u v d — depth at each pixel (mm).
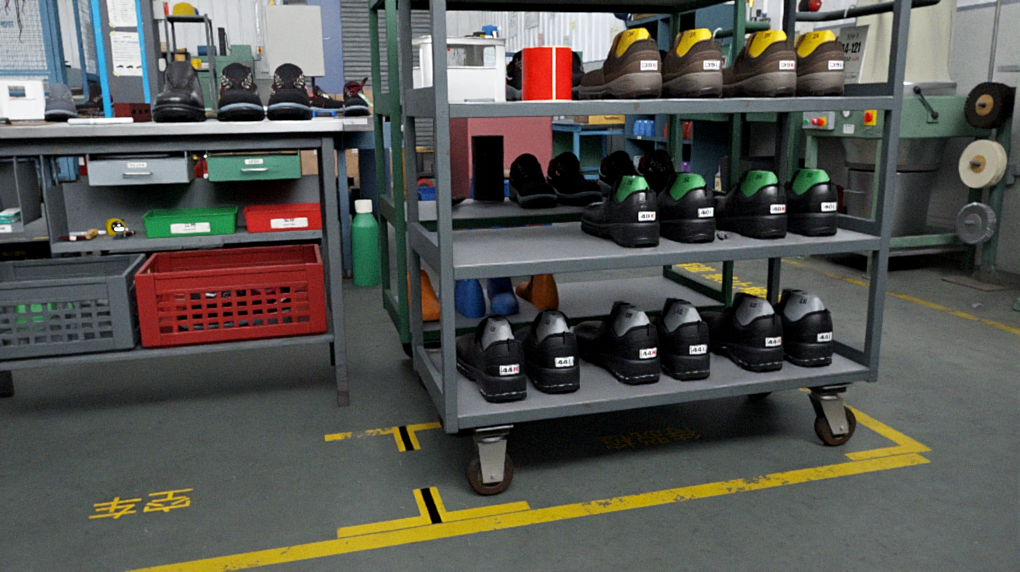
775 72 1662
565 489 1690
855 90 1797
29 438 1992
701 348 1724
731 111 1590
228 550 1476
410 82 1800
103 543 1505
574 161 2458
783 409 2108
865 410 2093
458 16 13083
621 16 7439
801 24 5000
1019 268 3660
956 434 1937
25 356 1968
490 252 1637
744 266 3923
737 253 1660
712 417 2062
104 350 2026
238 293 2132
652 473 1756
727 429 1985
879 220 1749
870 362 1810
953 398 2168
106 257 2256
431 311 2242
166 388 2333
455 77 2200
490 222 2160
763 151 5555
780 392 2231
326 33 8349
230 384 2359
